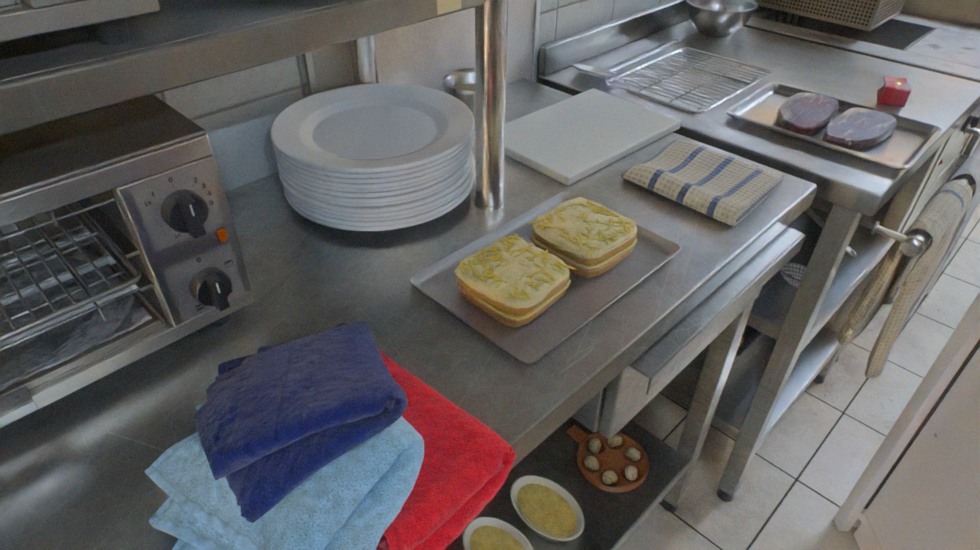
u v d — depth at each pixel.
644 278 0.775
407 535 0.465
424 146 0.843
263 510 0.462
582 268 0.763
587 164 0.971
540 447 1.370
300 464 0.469
